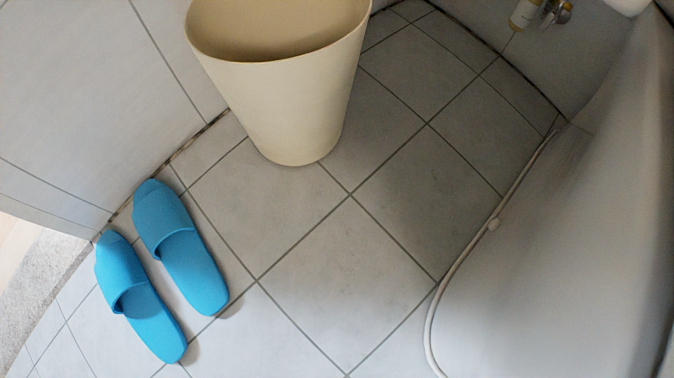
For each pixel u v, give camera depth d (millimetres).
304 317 417
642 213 64
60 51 188
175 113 414
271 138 375
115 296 342
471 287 324
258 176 478
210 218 454
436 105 536
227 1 302
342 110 387
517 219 336
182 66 357
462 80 561
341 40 232
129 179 423
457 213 475
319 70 255
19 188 229
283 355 398
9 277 375
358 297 430
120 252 387
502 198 487
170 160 475
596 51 384
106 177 373
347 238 455
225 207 460
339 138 504
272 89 261
